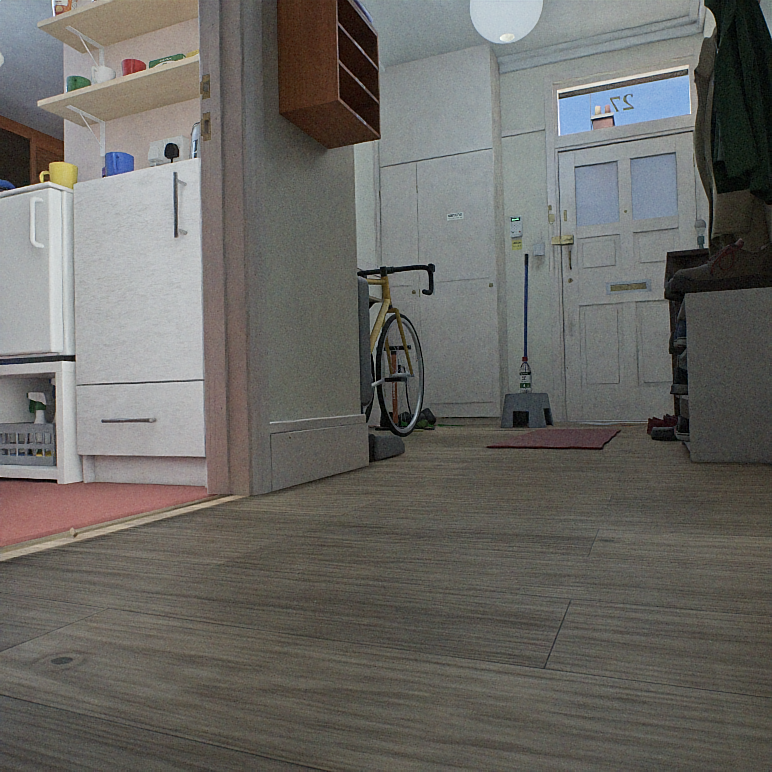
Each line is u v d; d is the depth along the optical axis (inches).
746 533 39.20
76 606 28.40
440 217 190.88
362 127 70.95
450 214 189.67
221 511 51.96
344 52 69.96
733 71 77.99
